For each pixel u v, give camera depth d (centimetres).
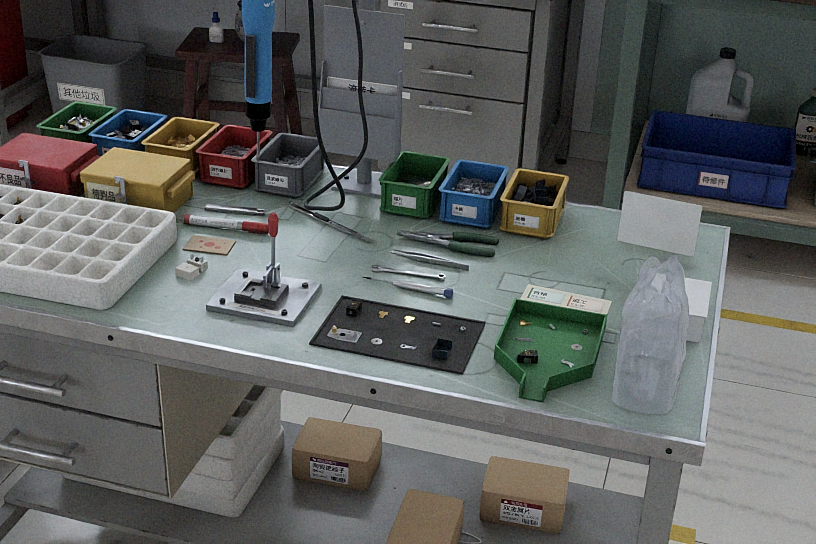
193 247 173.7
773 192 318.0
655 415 141.1
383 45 181.0
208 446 181.4
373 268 170.6
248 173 192.7
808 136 349.4
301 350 150.9
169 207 182.1
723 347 293.1
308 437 214.4
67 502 206.9
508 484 204.7
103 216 176.5
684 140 347.1
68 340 160.1
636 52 300.9
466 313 160.4
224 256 172.2
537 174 188.1
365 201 190.0
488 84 313.3
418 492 201.6
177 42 417.1
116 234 171.6
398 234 178.6
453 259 173.8
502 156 322.2
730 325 302.4
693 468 250.4
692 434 138.1
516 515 203.8
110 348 158.5
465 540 201.8
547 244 179.0
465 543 201.0
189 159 186.3
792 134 333.3
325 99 186.4
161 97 429.7
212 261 170.8
